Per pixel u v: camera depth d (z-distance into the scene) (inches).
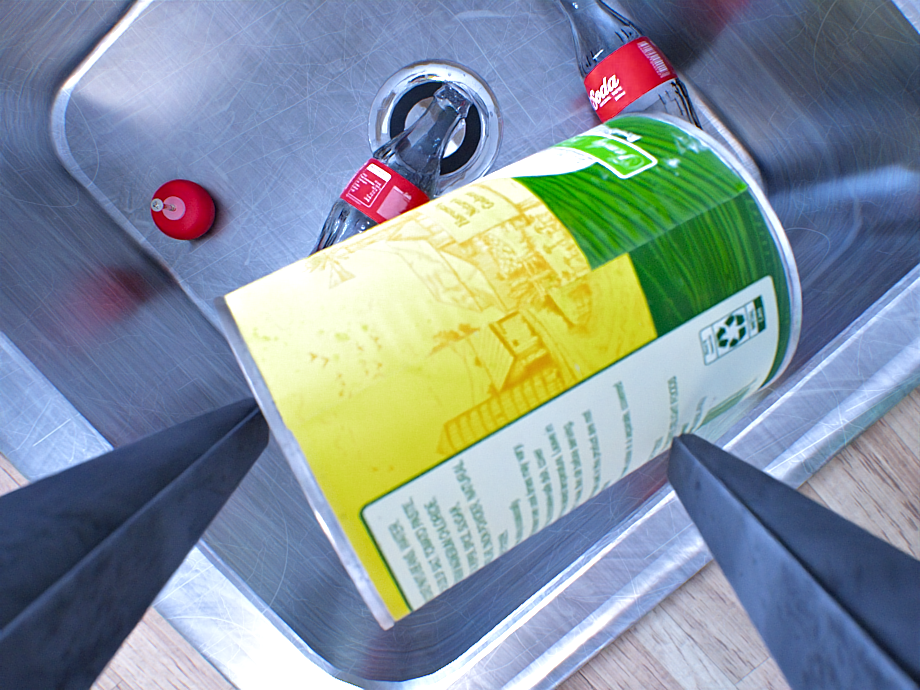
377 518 4.05
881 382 10.49
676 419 5.01
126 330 14.07
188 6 16.73
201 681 11.59
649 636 11.24
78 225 15.62
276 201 17.23
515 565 12.61
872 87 11.67
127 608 2.94
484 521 4.44
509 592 11.96
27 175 15.36
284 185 17.18
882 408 10.52
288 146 17.06
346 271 4.59
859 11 10.66
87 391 11.69
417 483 4.11
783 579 3.13
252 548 12.21
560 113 16.76
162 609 11.29
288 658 11.39
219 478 4.01
